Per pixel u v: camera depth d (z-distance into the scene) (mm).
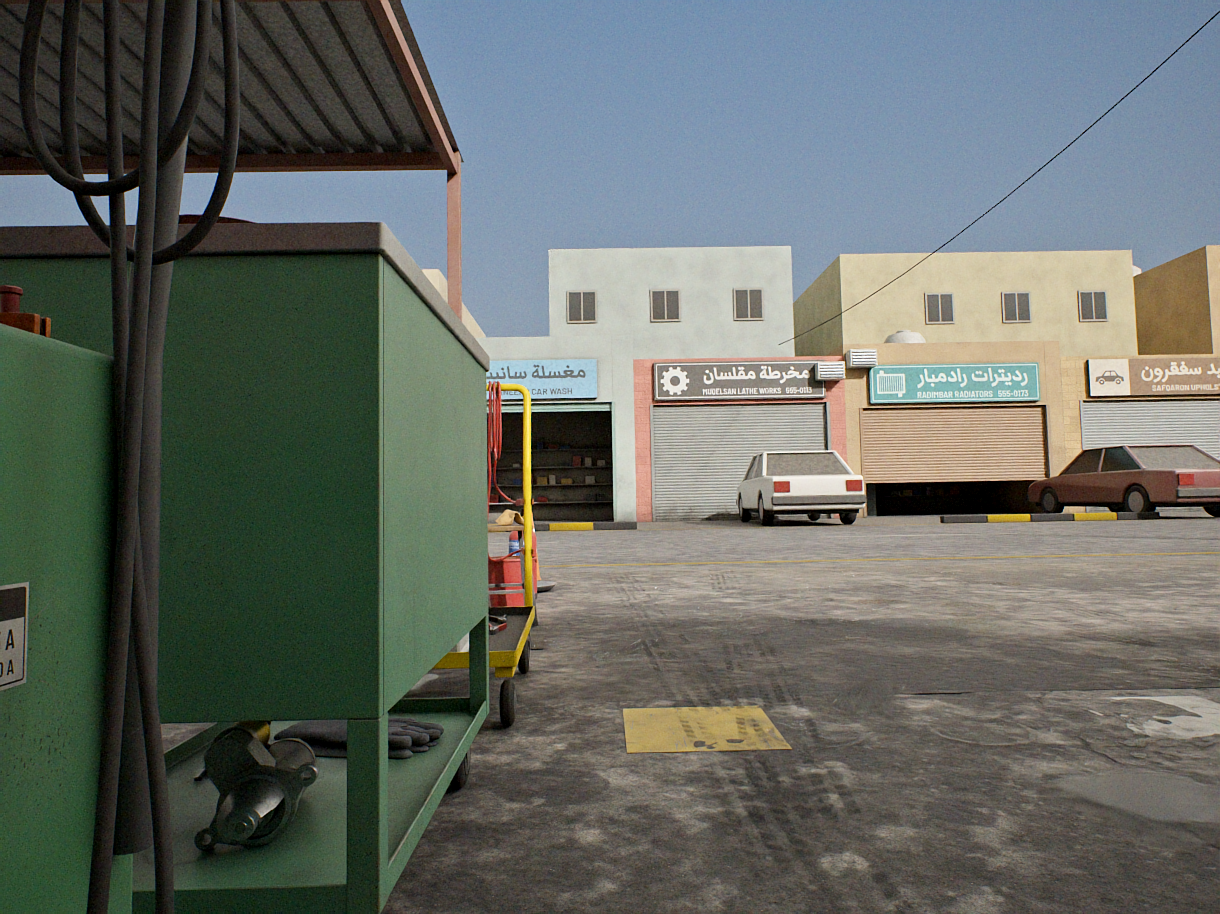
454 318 1146
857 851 1129
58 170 462
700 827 1224
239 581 758
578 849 1159
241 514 762
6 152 5055
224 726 1339
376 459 767
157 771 415
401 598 841
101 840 364
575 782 1434
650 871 1084
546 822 1257
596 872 1083
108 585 501
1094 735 1649
